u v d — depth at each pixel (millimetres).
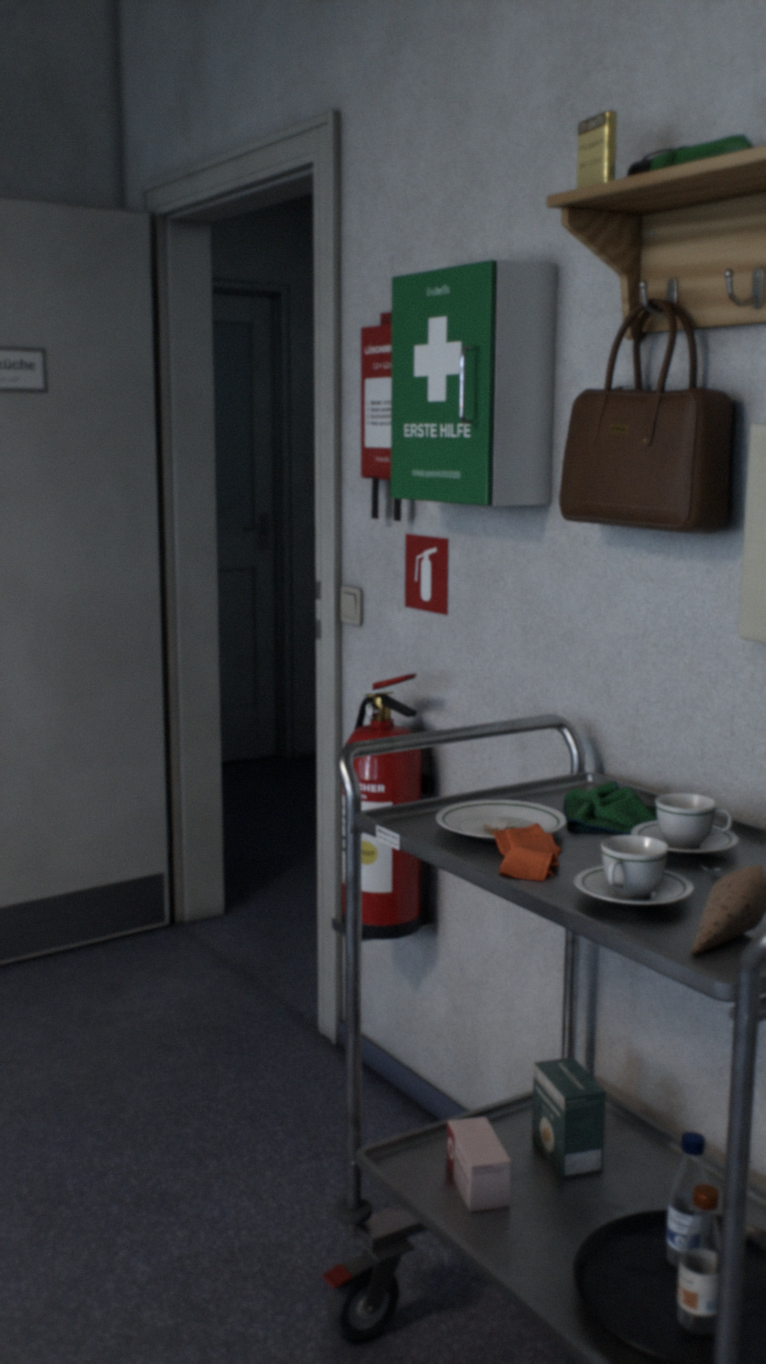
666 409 1901
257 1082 2936
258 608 5717
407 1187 1996
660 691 2113
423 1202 1957
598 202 1910
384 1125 2756
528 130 2248
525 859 1755
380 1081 2943
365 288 2723
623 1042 2273
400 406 2407
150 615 3665
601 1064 2329
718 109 1897
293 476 5618
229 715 5725
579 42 2123
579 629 2264
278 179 3001
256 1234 2380
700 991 1386
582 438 2044
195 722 3802
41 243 3324
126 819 3718
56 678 3528
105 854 3696
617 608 2179
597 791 2016
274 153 2952
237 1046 3108
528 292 2195
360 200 2706
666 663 2095
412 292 2340
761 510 1830
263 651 5764
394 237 2616
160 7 3405
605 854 1632
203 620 3764
